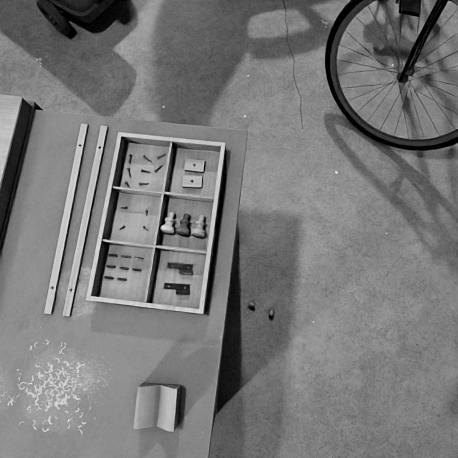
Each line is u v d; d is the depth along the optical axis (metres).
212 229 0.788
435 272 1.689
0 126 0.835
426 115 1.840
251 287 1.692
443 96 1.858
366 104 1.858
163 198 0.811
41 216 0.843
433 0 1.967
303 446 1.559
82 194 0.851
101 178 0.858
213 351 0.778
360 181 1.780
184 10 1.986
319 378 1.610
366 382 1.603
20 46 1.963
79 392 0.768
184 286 0.799
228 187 0.848
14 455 0.747
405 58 1.903
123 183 0.848
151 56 1.935
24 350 0.786
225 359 1.633
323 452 1.553
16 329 0.795
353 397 1.592
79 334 0.790
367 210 1.751
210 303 0.798
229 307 1.677
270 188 1.782
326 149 1.815
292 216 1.753
